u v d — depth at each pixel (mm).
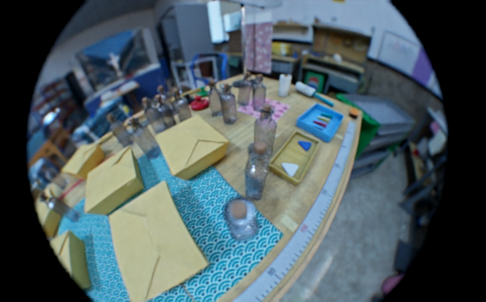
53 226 135
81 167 262
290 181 271
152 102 2783
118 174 240
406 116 549
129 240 144
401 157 1097
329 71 1401
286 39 1814
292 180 263
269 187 272
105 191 207
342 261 579
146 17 4228
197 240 202
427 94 578
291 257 169
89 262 126
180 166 251
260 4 1646
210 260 176
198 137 305
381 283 325
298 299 469
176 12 1362
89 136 767
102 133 919
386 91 1105
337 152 324
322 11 1128
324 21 1217
